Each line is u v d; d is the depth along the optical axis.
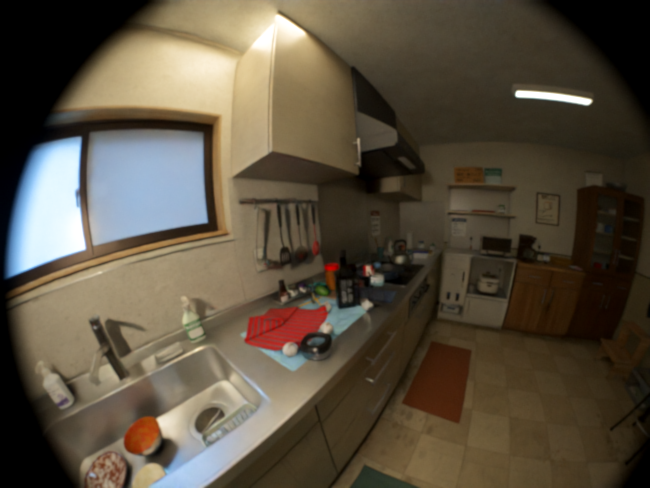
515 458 0.578
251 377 0.461
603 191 0.782
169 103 0.363
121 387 0.301
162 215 0.549
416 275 1.317
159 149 0.455
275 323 0.745
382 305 0.886
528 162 1.441
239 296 0.849
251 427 0.311
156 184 0.494
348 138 0.856
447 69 0.678
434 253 2.083
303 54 0.477
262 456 0.300
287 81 0.477
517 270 1.583
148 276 0.483
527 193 1.579
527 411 0.835
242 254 0.837
